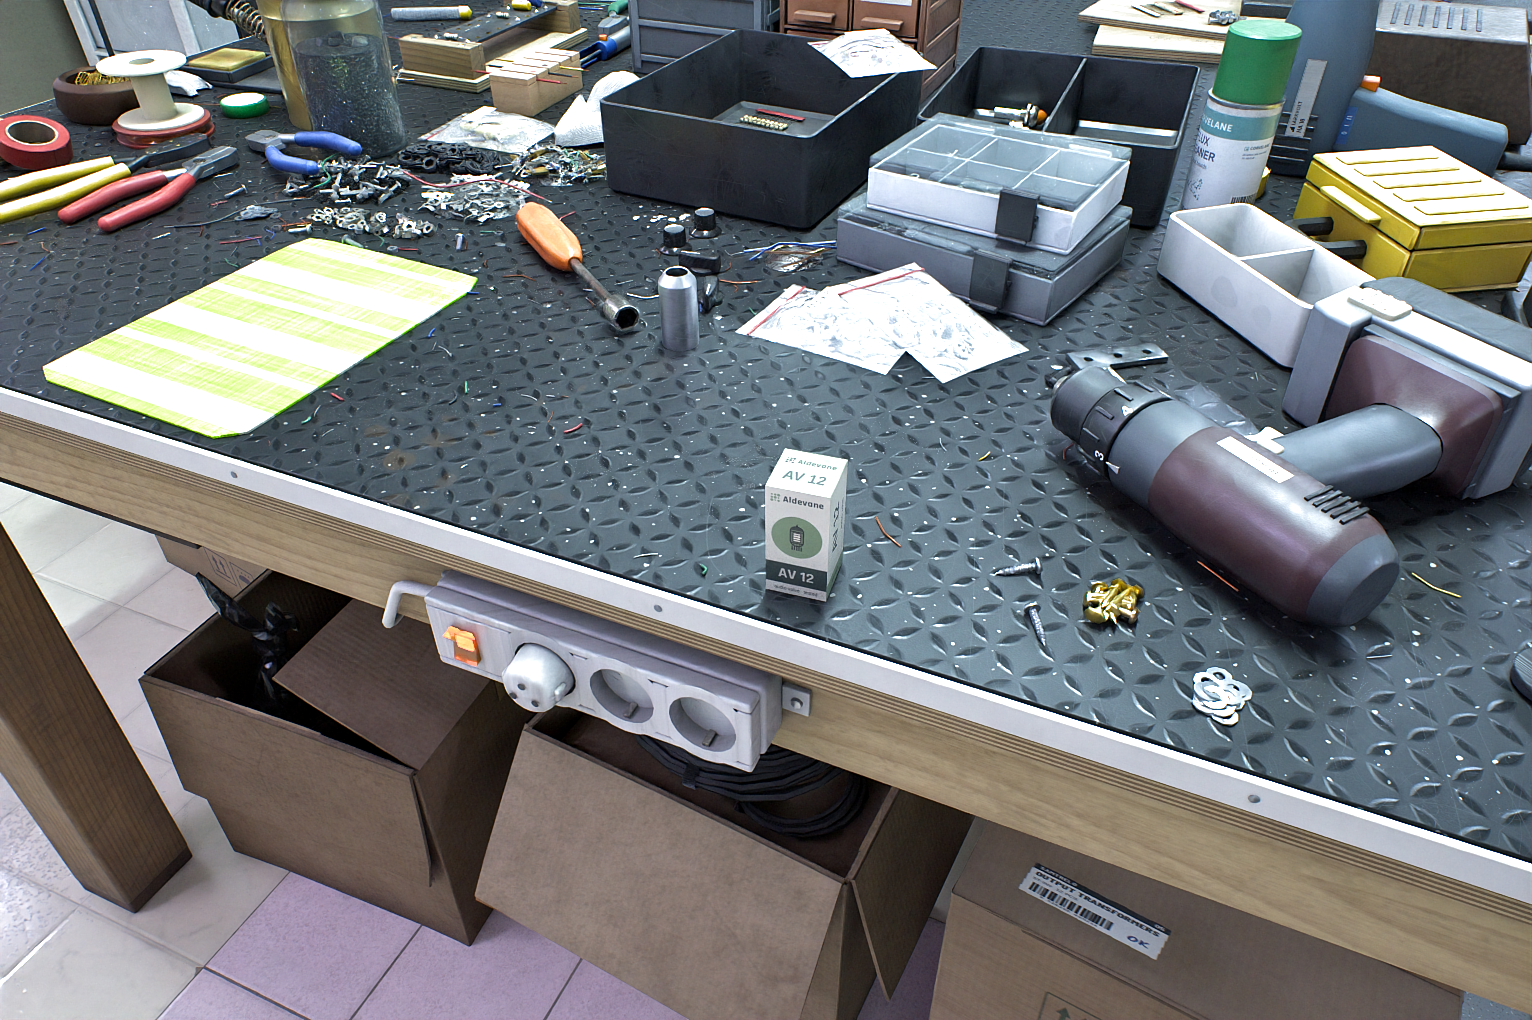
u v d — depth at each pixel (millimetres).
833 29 1058
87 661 1640
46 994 1232
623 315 705
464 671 1166
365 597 686
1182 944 791
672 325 677
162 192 860
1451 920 466
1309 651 475
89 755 1186
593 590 525
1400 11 991
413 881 1225
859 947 1079
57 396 646
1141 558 525
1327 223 786
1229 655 473
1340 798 414
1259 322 674
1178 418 523
